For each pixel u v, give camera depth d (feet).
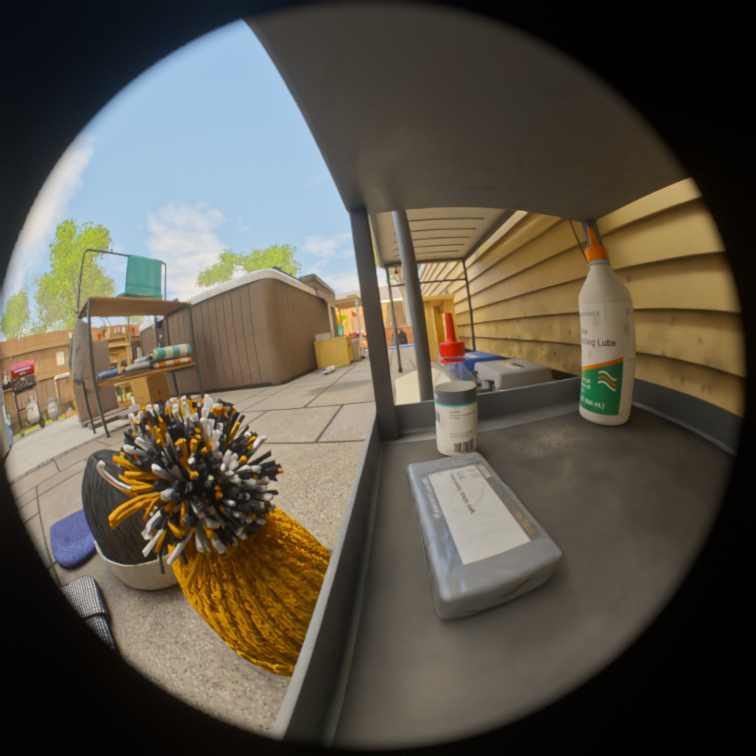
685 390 0.426
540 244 1.991
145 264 3.819
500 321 3.713
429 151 0.465
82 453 1.383
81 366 1.869
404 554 0.388
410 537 0.436
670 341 0.559
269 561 0.307
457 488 0.442
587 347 0.675
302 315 7.115
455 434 0.702
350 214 0.822
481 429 0.919
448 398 0.693
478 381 2.591
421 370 1.175
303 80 0.171
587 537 0.248
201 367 5.711
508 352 3.512
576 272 1.520
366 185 0.650
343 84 0.203
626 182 0.238
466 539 0.299
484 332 4.520
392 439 0.965
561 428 0.727
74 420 3.829
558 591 0.174
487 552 0.258
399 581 0.319
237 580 0.249
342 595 0.246
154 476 0.224
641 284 0.757
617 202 0.396
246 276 5.062
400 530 0.464
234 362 5.542
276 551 0.334
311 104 0.252
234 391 5.576
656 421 0.426
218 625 0.185
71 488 0.621
